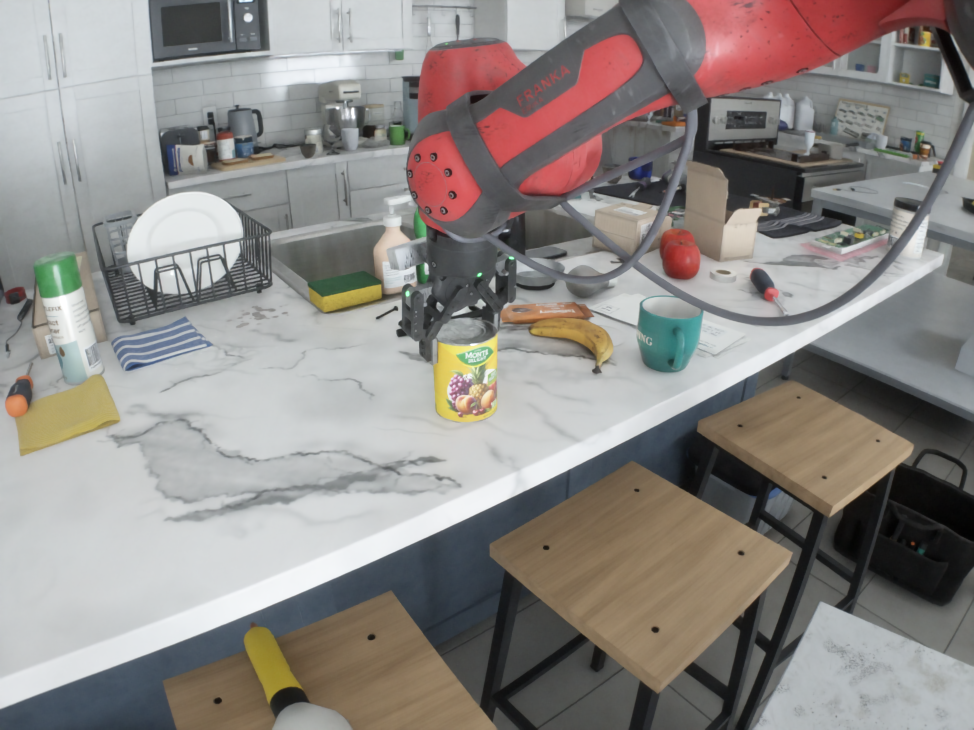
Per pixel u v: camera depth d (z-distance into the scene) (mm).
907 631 1404
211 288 1098
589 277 525
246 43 2440
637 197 1845
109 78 2055
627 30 327
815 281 1188
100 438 681
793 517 1875
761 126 3271
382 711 650
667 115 4538
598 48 341
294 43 2690
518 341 927
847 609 1309
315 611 1191
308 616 1185
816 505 988
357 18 2827
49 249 2152
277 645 692
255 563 514
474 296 687
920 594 1501
